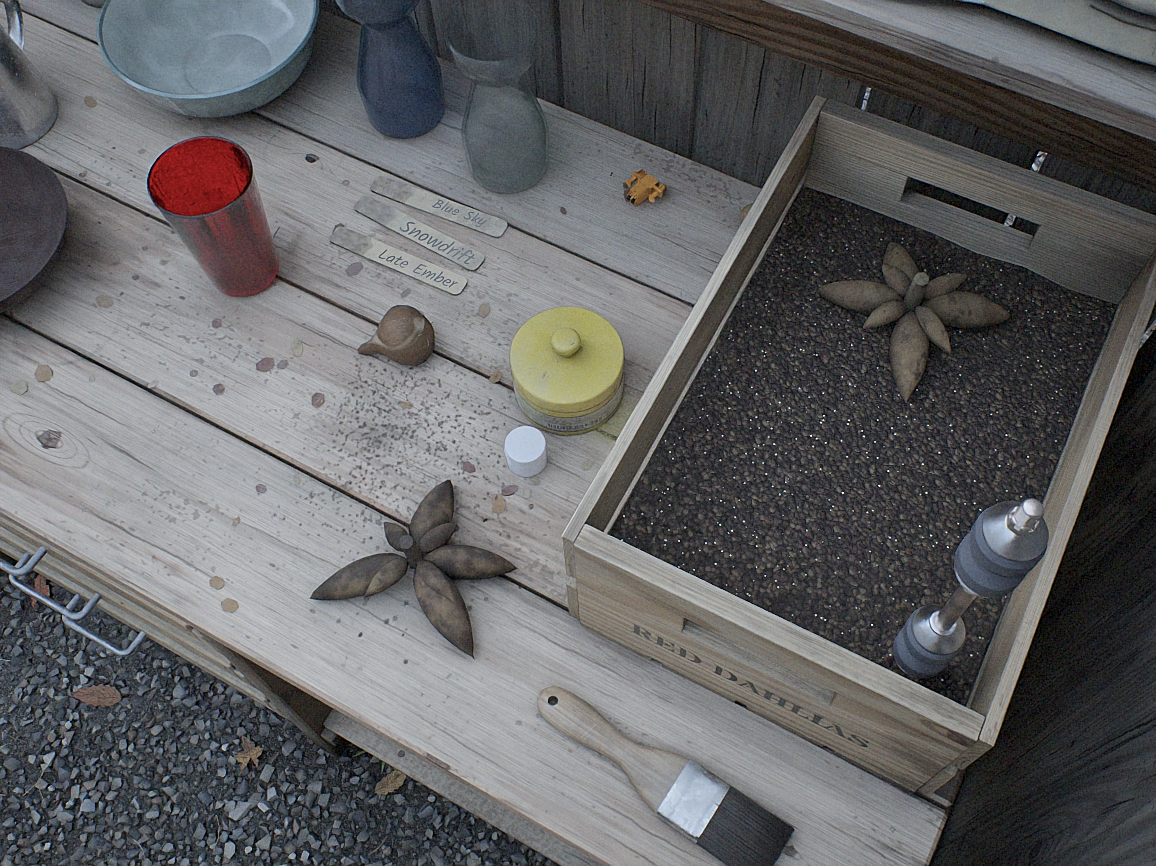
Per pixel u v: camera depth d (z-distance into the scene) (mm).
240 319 960
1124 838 700
